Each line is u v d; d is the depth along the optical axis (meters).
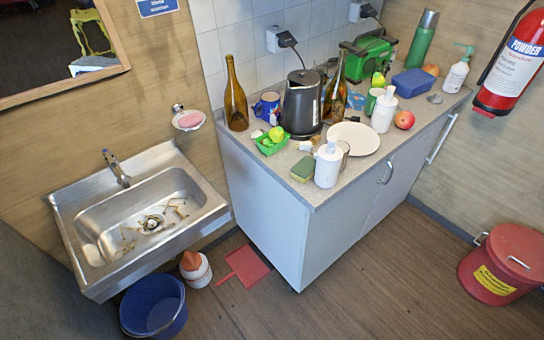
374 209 1.541
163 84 0.954
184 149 1.172
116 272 0.780
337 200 1.034
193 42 0.939
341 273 1.654
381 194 1.451
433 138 1.493
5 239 0.801
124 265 0.790
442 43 1.349
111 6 0.741
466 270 1.556
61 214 0.906
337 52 1.450
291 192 0.946
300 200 0.924
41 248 1.004
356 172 0.972
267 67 1.199
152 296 1.476
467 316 1.499
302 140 1.079
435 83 1.375
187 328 1.453
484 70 1.172
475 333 1.444
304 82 0.950
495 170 1.449
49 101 0.771
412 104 1.252
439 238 1.813
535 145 1.263
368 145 1.055
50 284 0.895
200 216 0.902
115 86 0.859
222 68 1.057
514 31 1.031
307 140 1.085
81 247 0.830
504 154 1.379
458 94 1.309
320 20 1.244
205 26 0.924
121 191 0.972
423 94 1.308
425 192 1.861
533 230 1.419
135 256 0.808
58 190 0.913
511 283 1.336
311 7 1.169
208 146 1.251
